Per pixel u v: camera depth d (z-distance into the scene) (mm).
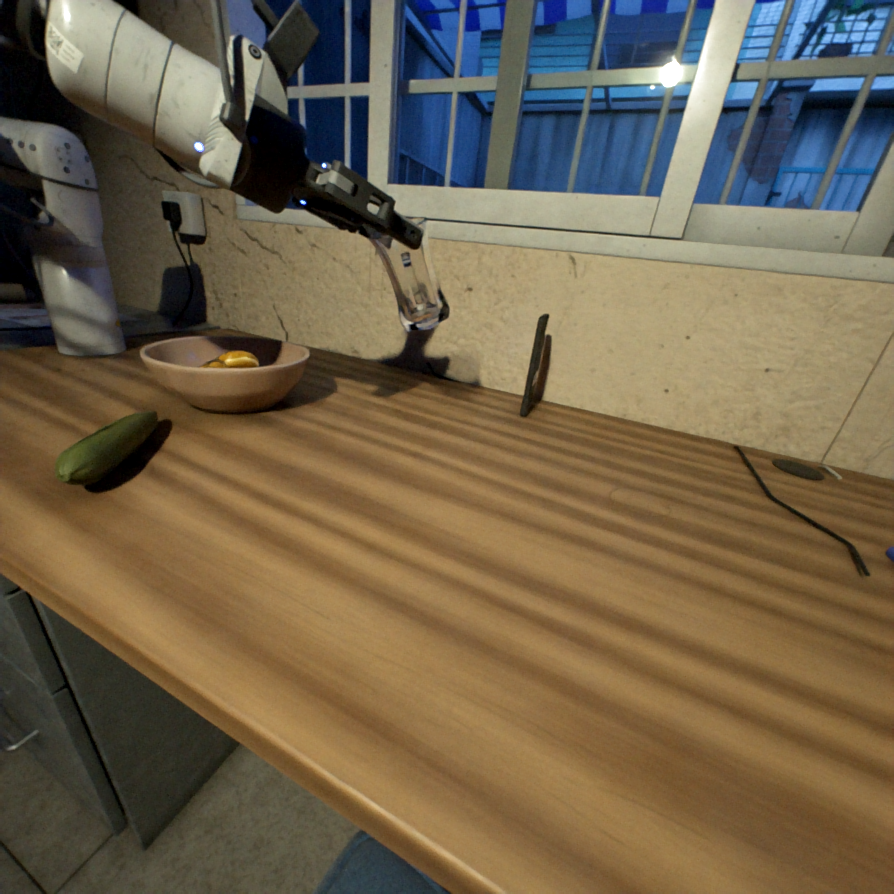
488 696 215
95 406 497
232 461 411
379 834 171
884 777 199
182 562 278
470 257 713
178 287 1049
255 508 343
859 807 186
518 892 148
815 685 243
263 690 205
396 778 176
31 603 448
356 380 721
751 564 348
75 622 247
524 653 241
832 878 162
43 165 561
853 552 373
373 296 819
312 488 381
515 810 171
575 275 653
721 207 589
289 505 352
